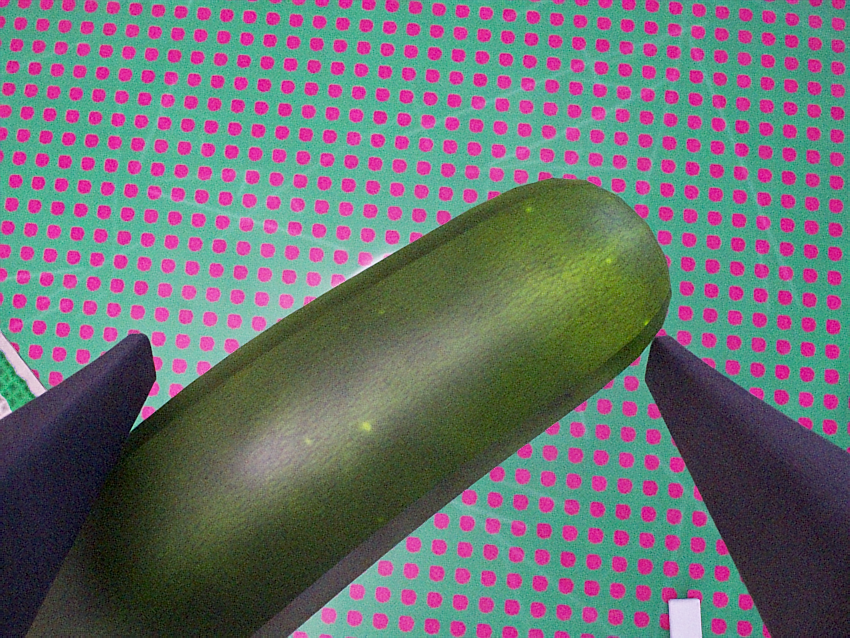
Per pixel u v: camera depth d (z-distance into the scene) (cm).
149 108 45.9
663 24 46.0
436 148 45.3
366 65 46.0
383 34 46.2
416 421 9.4
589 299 9.9
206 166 45.4
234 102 45.9
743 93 45.4
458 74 45.8
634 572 42.2
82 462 8.9
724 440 8.9
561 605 42.0
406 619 42.1
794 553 7.2
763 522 7.9
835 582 6.5
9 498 7.3
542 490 42.8
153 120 45.8
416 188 45.0
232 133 45.6
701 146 45.1
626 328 10.2
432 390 9.4
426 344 9.5
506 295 9.7
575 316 9.8
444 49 46.0
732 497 8.6
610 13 46.2
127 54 46.4
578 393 10.4
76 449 8.8
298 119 45.7
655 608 41.9
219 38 46.4
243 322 44.2
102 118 45.9
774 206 44.6
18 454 7.6
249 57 46.2
